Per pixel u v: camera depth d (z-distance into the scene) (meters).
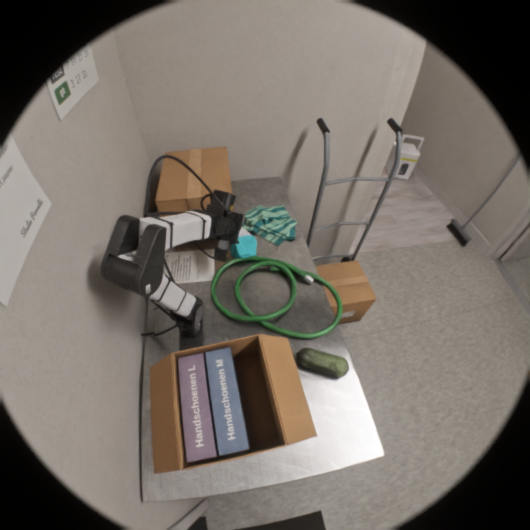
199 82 0.893
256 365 0.701
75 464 0.342
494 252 2.035
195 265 0.914
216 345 0.606
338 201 1.518
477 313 1.750
